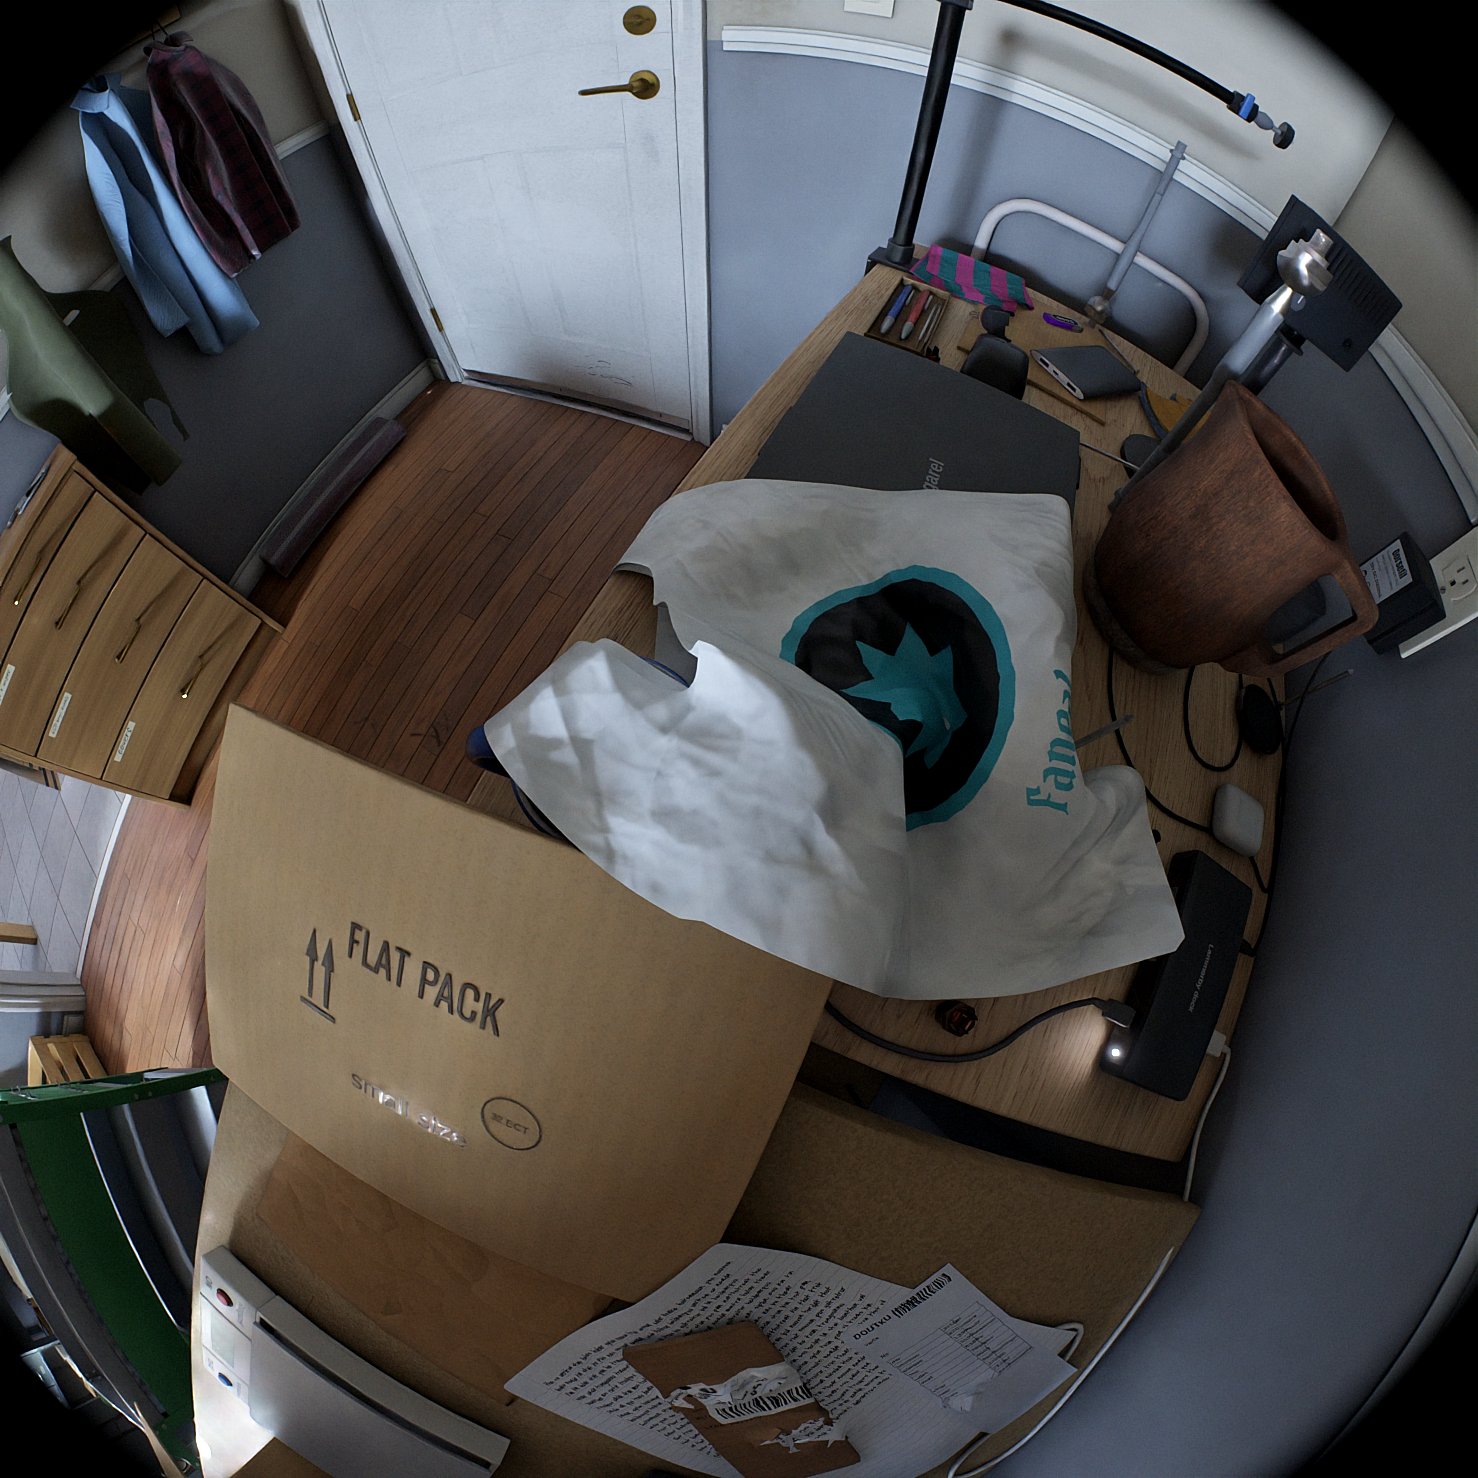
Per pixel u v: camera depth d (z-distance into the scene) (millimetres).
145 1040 833
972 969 247
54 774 624
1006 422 338
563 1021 171
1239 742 295
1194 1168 202
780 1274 177
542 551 1220
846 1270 181
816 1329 169
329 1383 105
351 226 793
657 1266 165
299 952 181
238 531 1085
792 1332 169
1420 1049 85
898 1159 199
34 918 882
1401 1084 87
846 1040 252
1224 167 194
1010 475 321
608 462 1301
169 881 974
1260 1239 115
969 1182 193
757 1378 154
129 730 778
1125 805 220
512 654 1143
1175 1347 104
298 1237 168
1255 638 224
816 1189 196
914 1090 568
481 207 767
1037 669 210
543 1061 172
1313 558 154
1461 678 117
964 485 316
